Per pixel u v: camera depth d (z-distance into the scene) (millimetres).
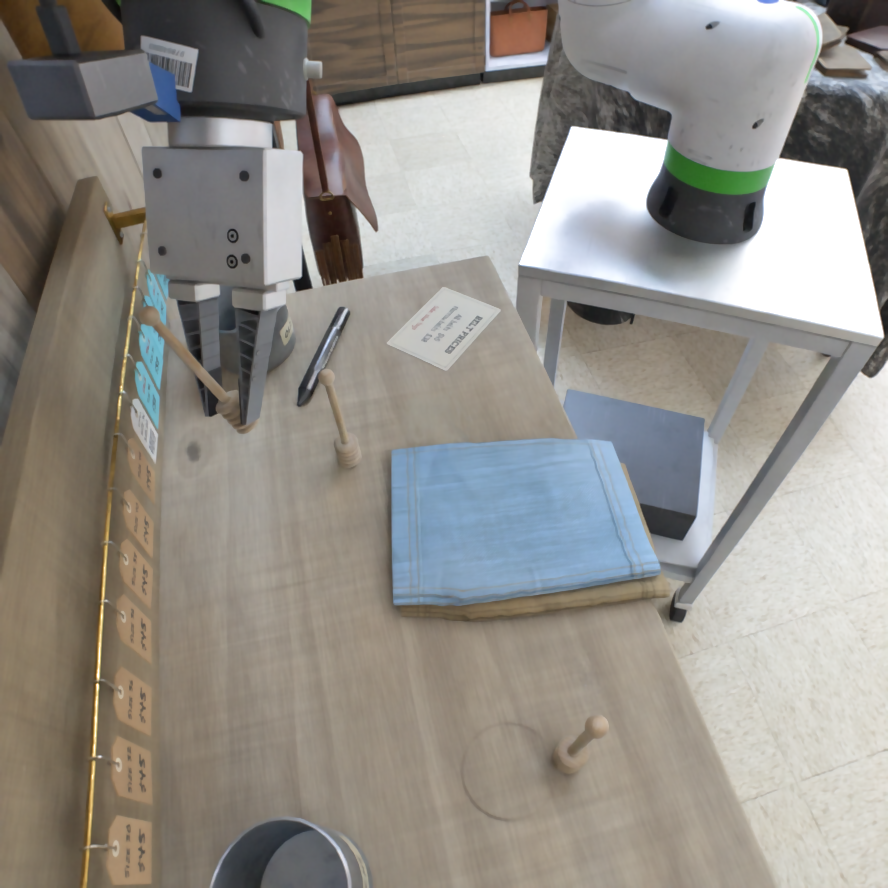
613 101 1328
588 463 514
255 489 522
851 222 762
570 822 364
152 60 283
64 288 407
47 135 503
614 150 880
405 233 2217
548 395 572
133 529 364
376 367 601
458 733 400
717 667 1260
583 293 723
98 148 630
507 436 546
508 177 2432
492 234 2194
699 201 707
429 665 428
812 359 1783
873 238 1270
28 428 330
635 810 366
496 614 442
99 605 302
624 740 392
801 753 1147
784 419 1650
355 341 624
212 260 350
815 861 1037
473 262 695
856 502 1483
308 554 483
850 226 756
